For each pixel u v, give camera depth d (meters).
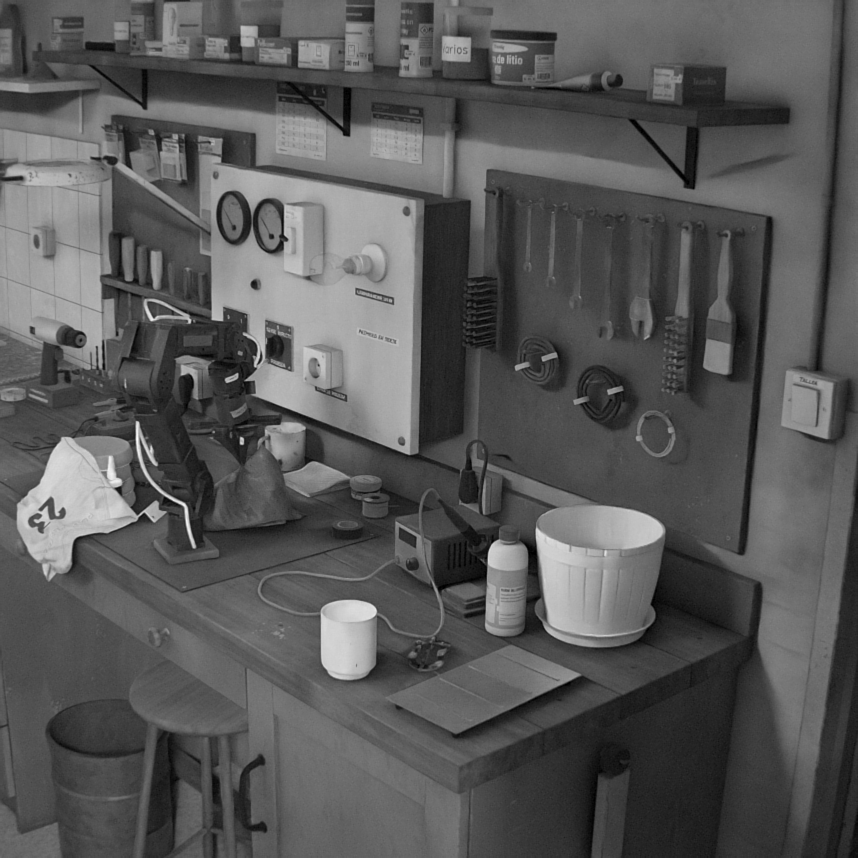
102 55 3.084
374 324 2.661
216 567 2.502
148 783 2.728
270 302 2.893
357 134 2.829
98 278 3.682
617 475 2.450
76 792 3.029
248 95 3.077
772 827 2.336
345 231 2.678
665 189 2.288
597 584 2.200
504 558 2.237
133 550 2.562
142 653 3.360
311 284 2.782
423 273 2.587
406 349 2.606
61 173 2.678
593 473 2.491
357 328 2.699
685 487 2.342
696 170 2.235
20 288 4.038
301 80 2.574
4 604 3.080
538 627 2.313
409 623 2.317
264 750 2.296
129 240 3.456
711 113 1.962
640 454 2.403
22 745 3.187
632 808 2.222
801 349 2.147
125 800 3.035
